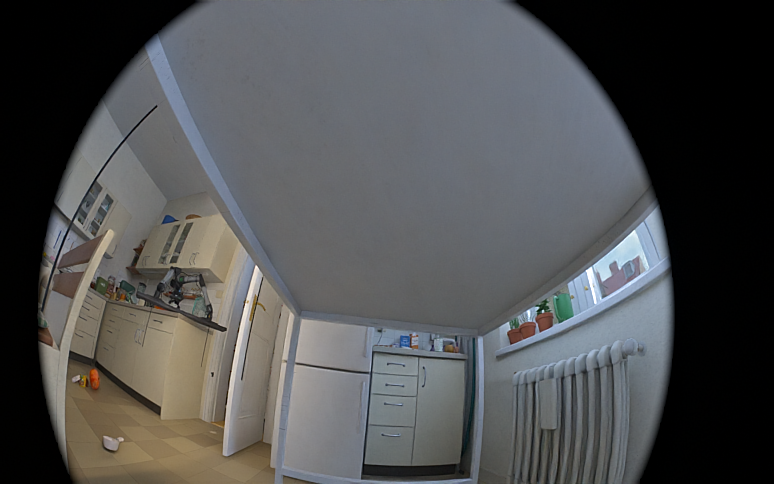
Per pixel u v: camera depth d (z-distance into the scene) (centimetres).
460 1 5.9
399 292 70.8
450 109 19.3
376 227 44.1
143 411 113.6
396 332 205.7
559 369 58.3
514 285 54.3
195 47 9.2
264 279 164.7
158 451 73.7
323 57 15.1
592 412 36.7
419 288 66.4
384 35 12.2
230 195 35.9
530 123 16.1
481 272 52.3
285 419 83.7
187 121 18.5
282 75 16.9
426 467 136.5
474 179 28.4
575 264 35.5
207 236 200.1
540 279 48.0
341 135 25.7
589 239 27.8
